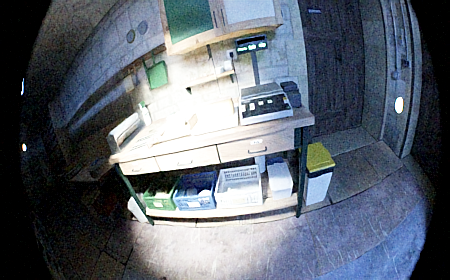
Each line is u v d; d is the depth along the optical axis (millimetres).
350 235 827
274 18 879
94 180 1152
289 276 807
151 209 1424
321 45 1573
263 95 949
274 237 1117
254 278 875
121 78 1437
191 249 1182
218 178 1363
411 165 806
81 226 1413
